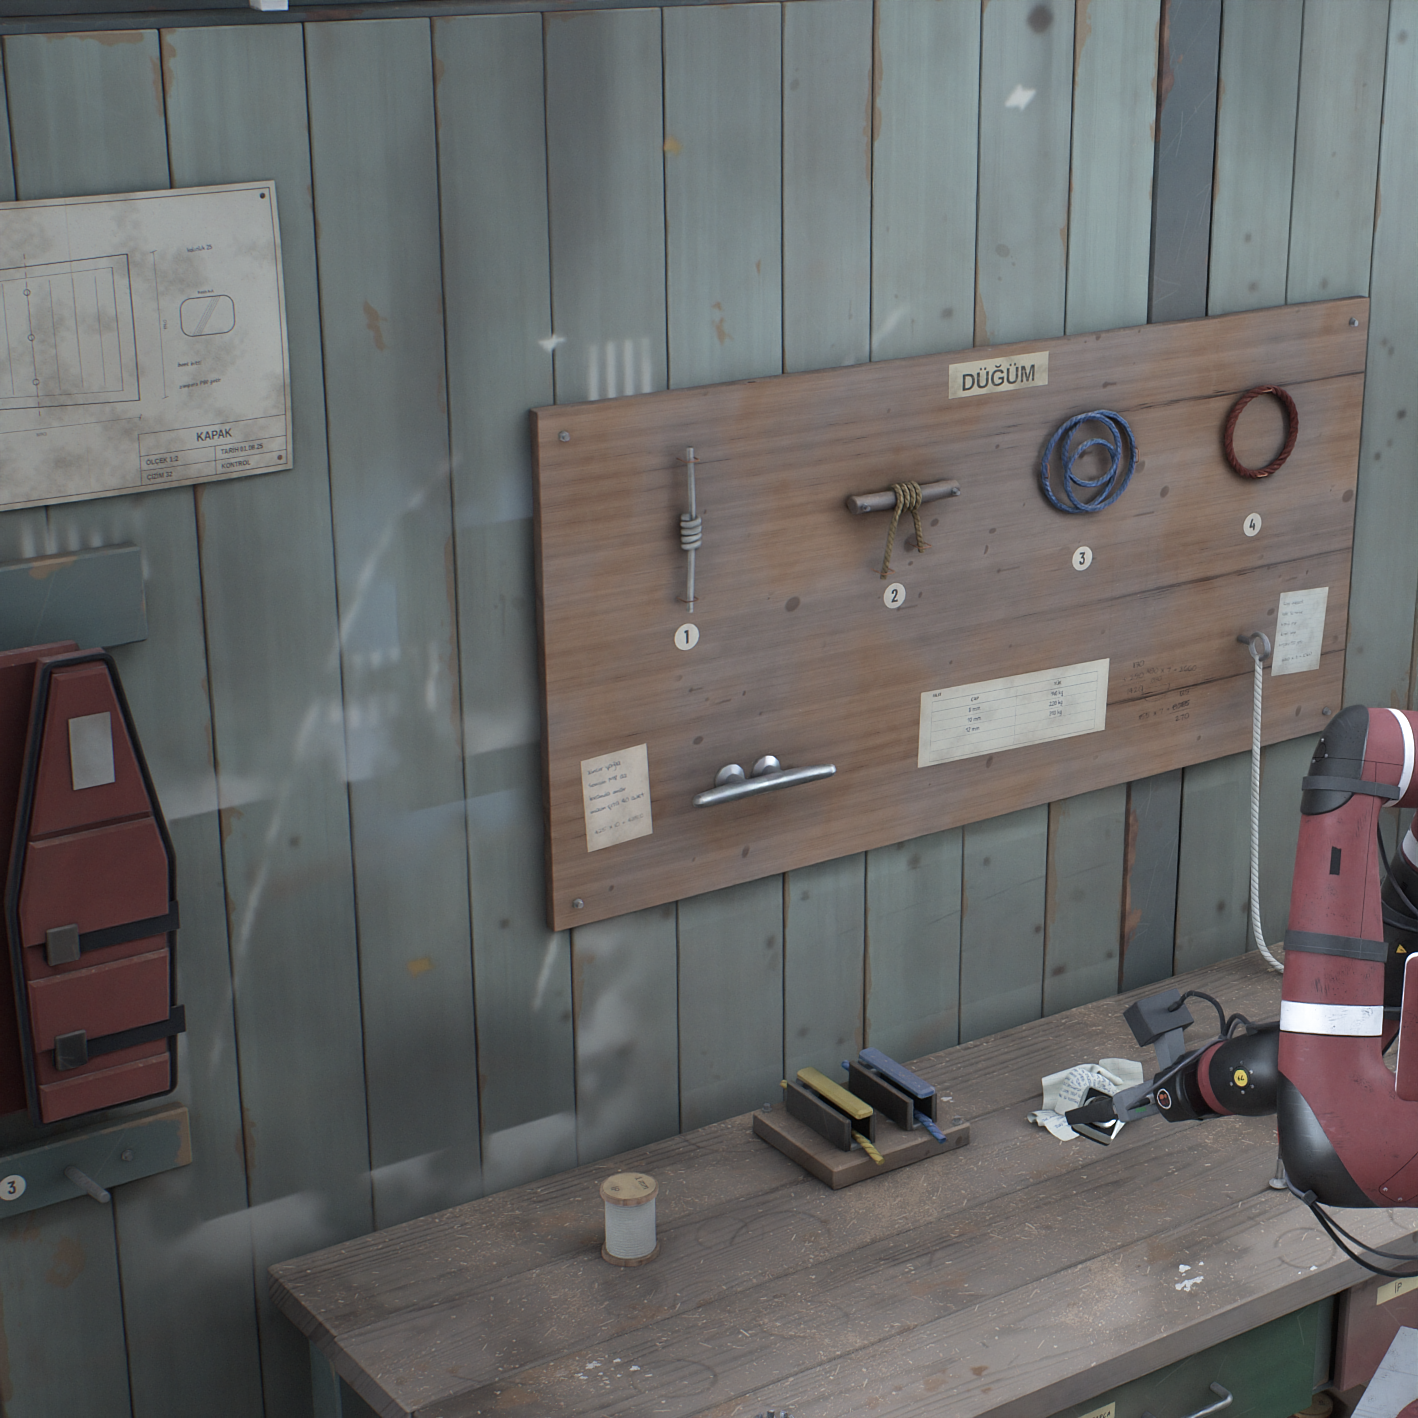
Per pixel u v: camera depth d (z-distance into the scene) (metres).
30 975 2.922
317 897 3.223
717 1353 3.165
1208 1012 4.004
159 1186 3.202
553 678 3.313
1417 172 3.999
